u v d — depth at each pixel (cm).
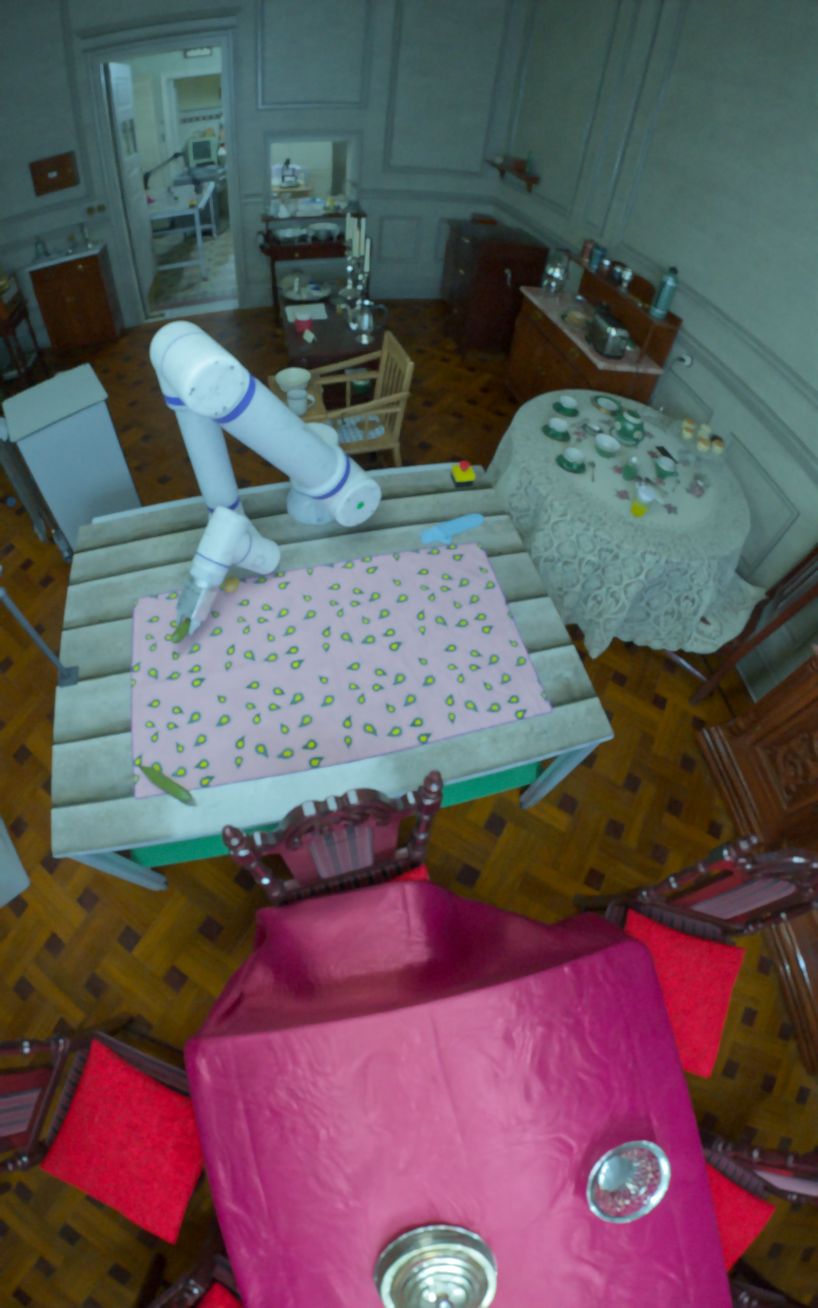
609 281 252.6
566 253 276.4
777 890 101.4
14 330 276.3
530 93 272.5
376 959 119.3
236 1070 85.0
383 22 228.1
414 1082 87.4
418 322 419.0
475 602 156.9
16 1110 74.3
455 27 237.5
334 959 118.4
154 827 113.0
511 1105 85.4
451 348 394.8
